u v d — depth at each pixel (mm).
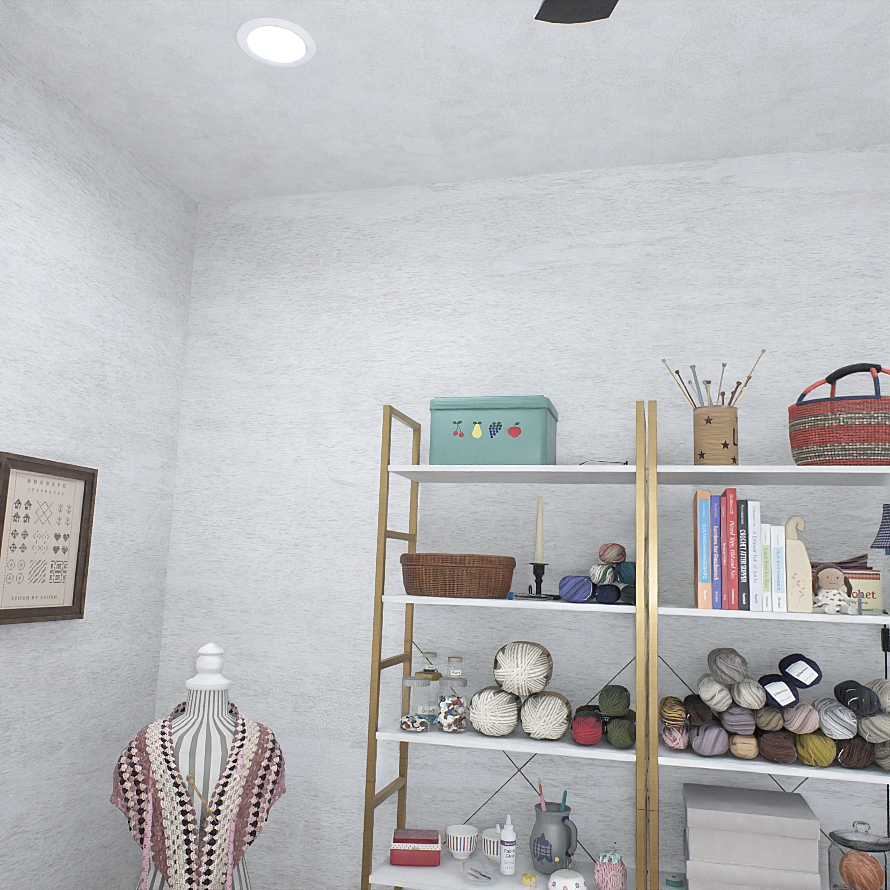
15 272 2062
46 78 2160
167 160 2582
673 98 2154
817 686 2172
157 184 2649
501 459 2134
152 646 2612
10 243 2047
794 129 2282
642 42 1932
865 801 2104
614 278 2476
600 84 2103
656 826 1894
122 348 2472
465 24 1889
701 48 1946
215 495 2691
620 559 2053
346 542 2555
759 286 2368
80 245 2295
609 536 2363
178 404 2759
